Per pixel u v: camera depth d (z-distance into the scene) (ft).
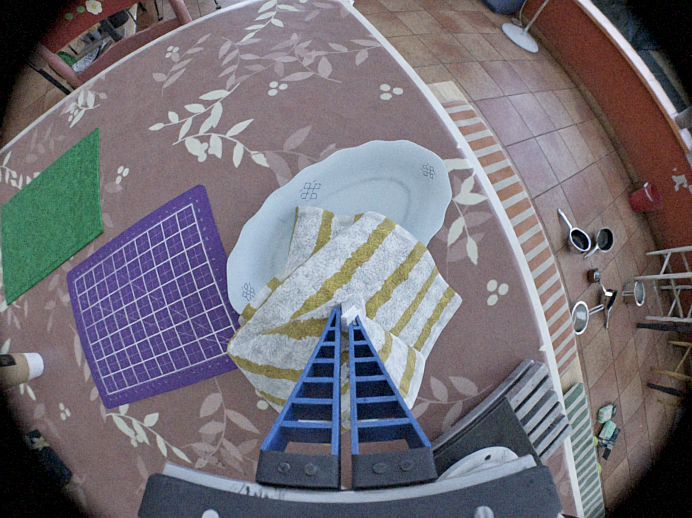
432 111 1.019
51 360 0.733
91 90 0.965
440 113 1.019
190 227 0.893
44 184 0.857
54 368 0.729
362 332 0.416
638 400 3.292
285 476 0.195
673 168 3.050
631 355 3.456
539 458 0.663
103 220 0.874
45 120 0.911
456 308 0.900
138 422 0.746
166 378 0.792
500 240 0.947
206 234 0.893
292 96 1.014
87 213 0.858
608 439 2.936
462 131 1.994
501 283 0.926
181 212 0.899
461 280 0.928
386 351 0.555
